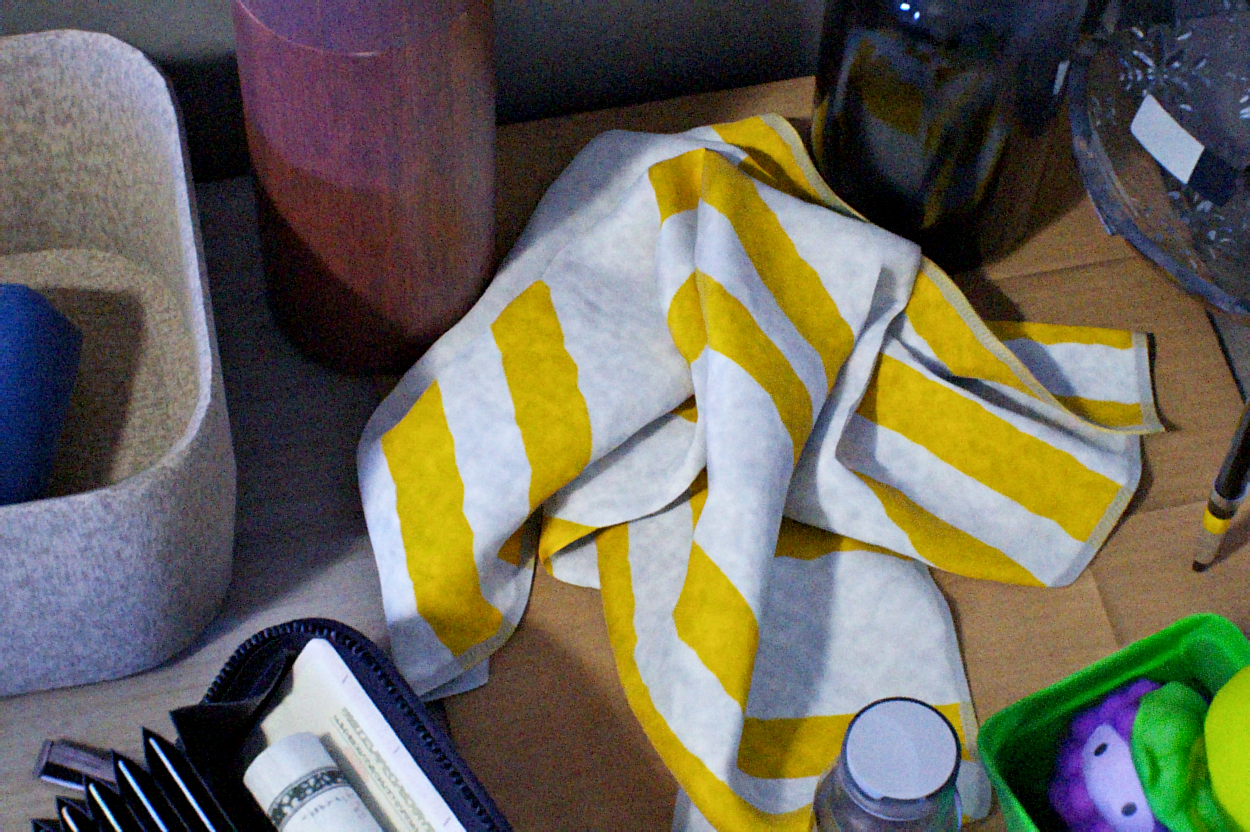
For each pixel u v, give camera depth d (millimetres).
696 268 790
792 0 868
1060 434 793
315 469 801
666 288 795
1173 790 686
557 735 754
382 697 689
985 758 699
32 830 739
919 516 781
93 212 810
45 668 740
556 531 773
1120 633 776
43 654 732
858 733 647
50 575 698
